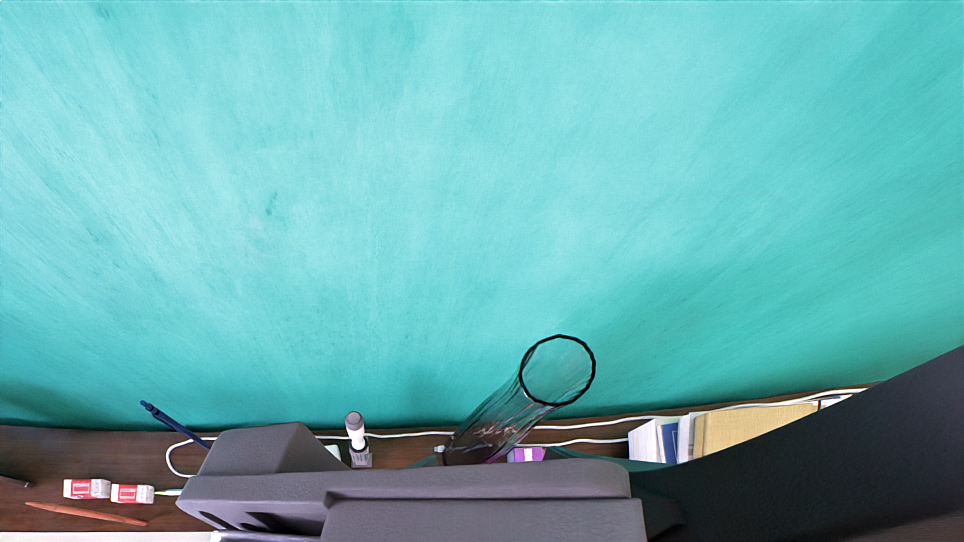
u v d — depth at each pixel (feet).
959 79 0.732
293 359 1.187
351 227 0.769
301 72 0.596
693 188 0.772
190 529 1.607
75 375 1.381
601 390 1.424
